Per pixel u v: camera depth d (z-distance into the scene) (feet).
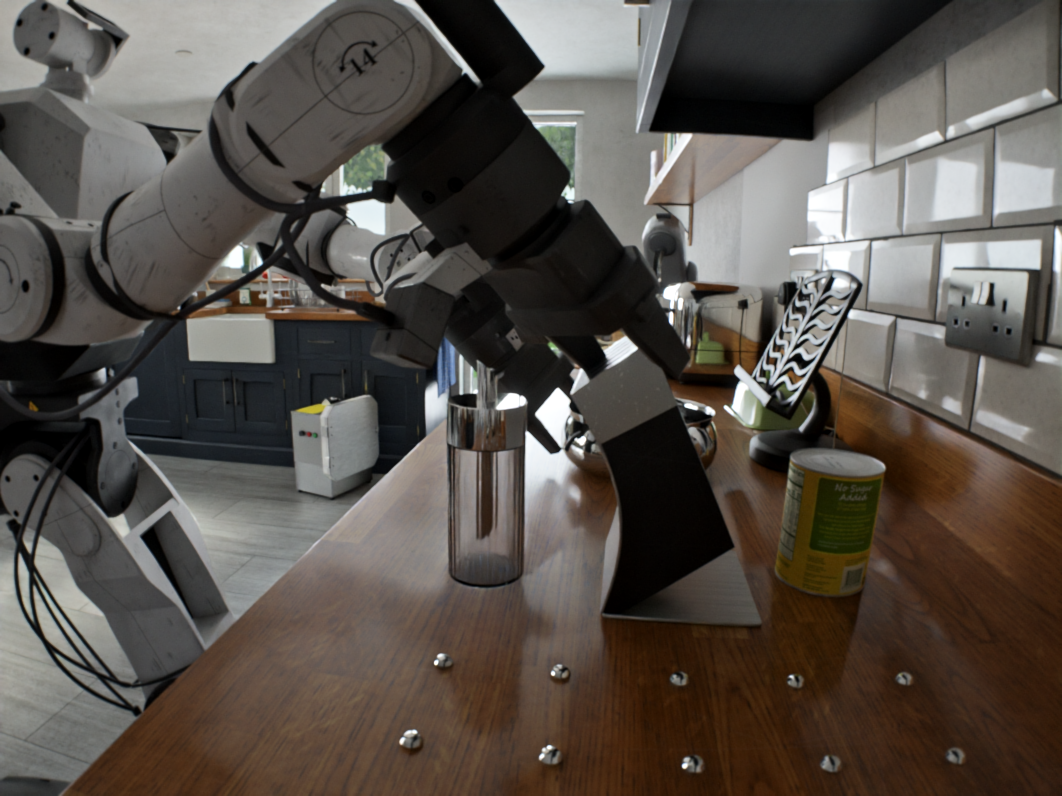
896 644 1.277
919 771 0.889
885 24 2.180
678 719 1.079
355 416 10.287
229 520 9.143
